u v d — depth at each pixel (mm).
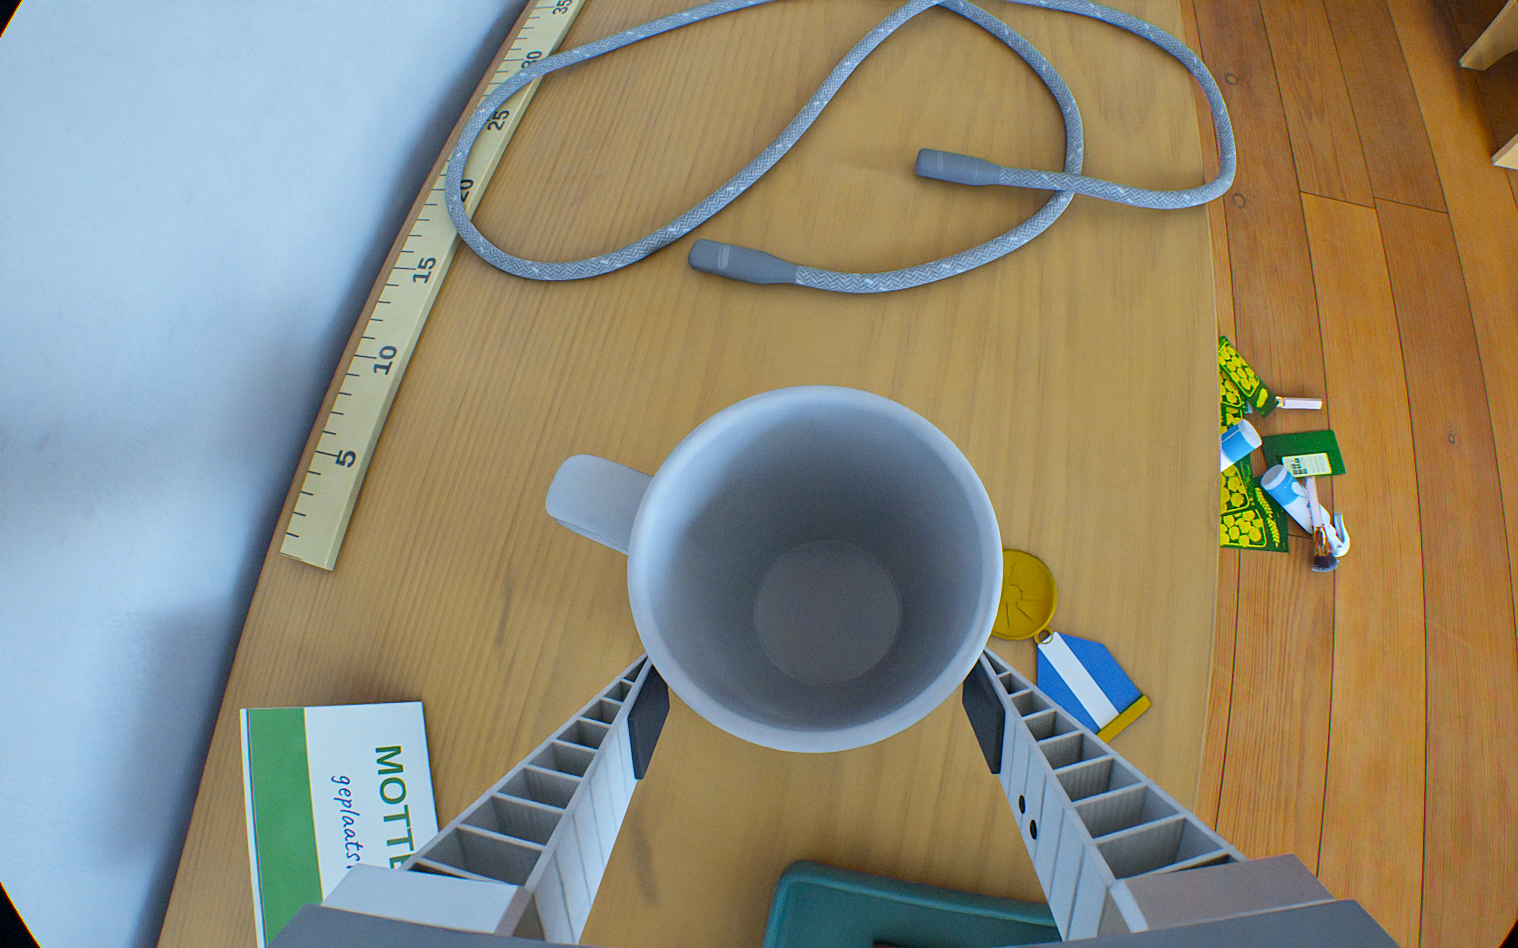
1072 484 253
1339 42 1300
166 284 233
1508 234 1091
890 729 138
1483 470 956
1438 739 837
